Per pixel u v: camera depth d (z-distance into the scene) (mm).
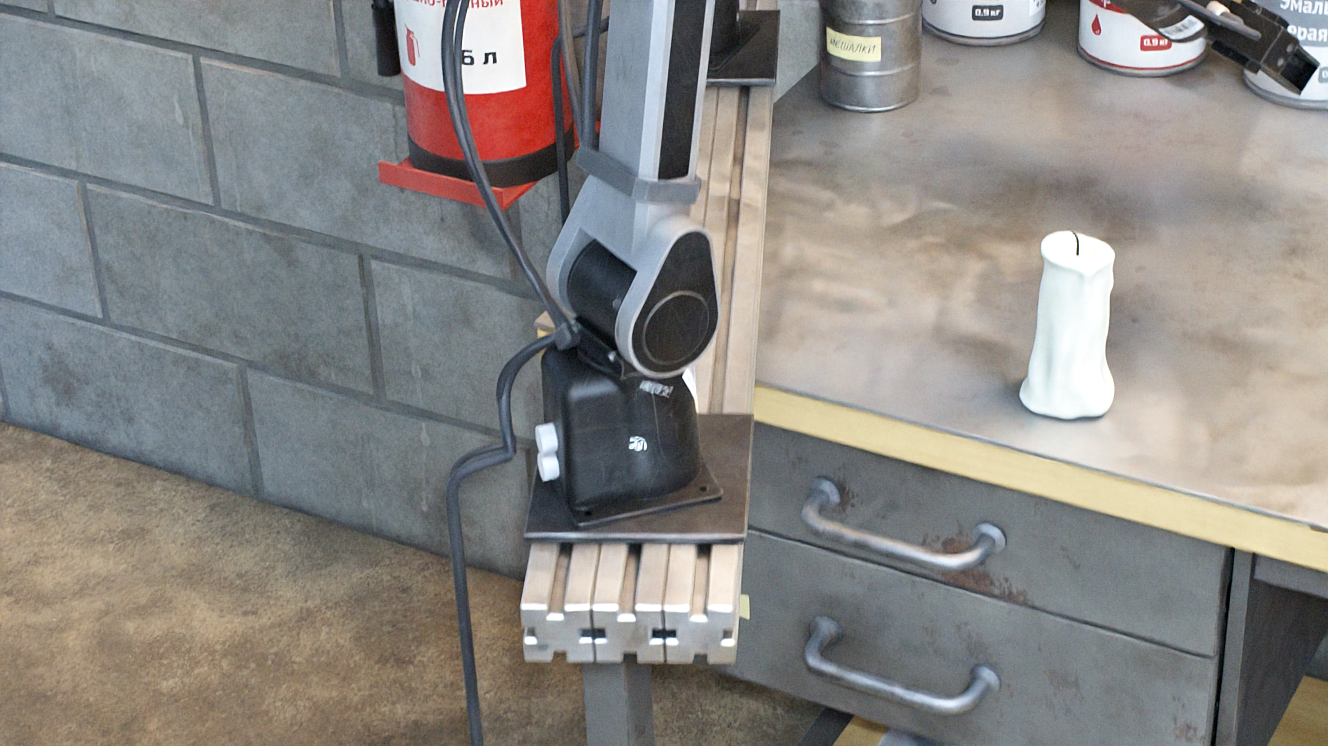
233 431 3057
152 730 2746
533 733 2718
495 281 2730
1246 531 1564
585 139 1427
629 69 1385
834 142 1976
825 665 1757
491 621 2884
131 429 3150
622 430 1471
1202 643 1641
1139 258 1809
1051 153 1947
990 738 1773
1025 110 2010
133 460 3185
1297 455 1596
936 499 1690
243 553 3012
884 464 1697
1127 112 2000
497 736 2716
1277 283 1773
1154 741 1702
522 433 2818
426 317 2802
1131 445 1613
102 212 2978
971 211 1876
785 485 1750
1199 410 1643
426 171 2450
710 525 1479
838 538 1687
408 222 2744
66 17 2849
